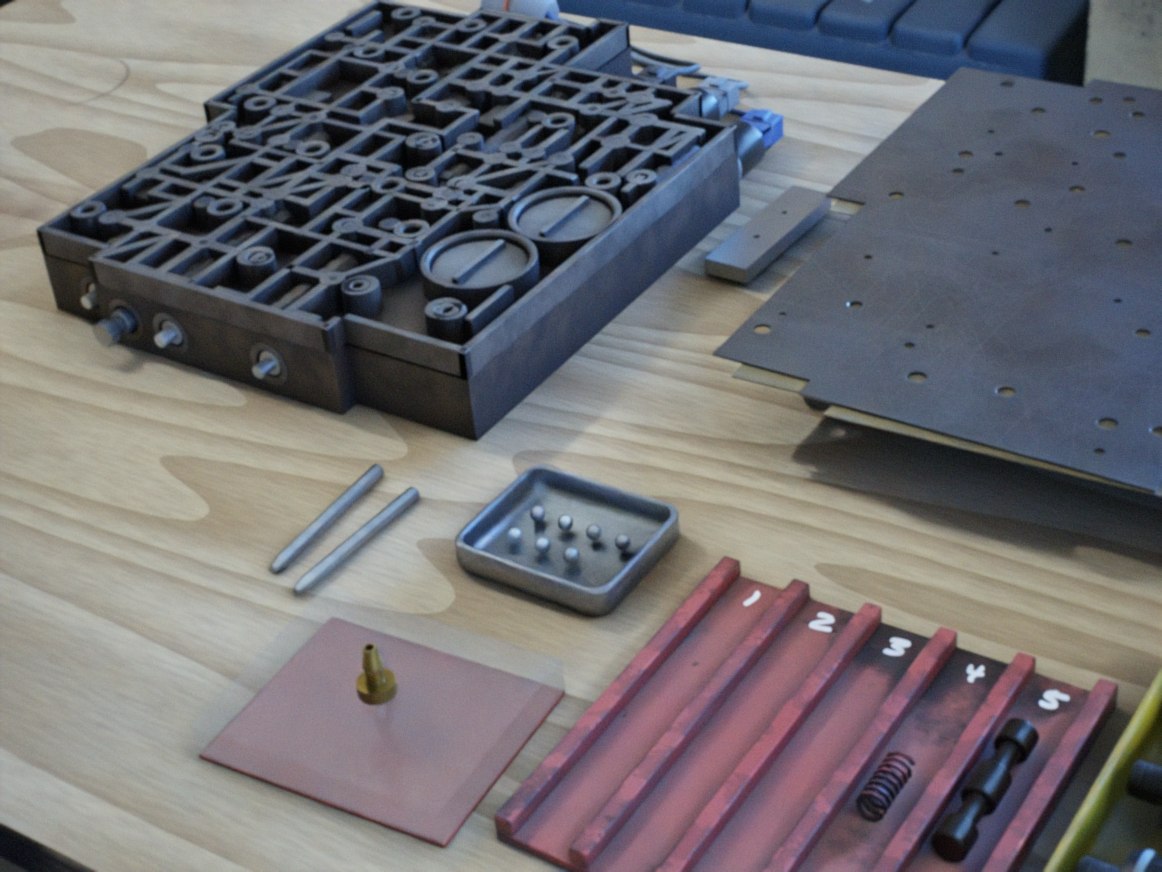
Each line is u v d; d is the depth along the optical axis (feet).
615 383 2.752
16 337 2.997
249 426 2.739
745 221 3.107
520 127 3.168
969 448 2.342
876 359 2.511
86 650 2.364
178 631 2.380
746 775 2.050
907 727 2.121
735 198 3.130
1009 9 7.656
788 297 2.655
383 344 2.664
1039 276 2.646
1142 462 2.284
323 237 2.879
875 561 2.379
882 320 2.587
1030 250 2.704
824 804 2.007
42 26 4.036
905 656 2.215
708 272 2.956
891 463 2.542
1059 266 2.663
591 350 2.829
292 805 2.119
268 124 3.229
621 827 2.030
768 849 1.993
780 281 2.945
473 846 2.047
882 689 2.174
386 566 2.451
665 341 2.833
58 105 3.701
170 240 2.910
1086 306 2.573
